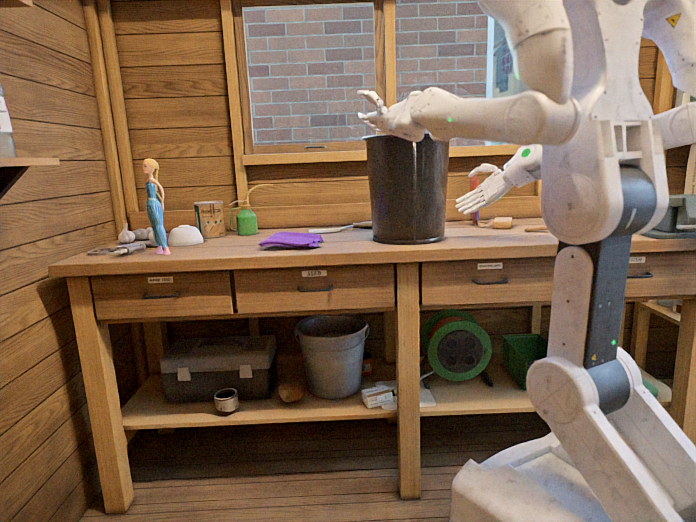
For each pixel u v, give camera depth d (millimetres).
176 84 1837
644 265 1416
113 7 1776
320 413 1608
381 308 1451
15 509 1266
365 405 1649
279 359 2086
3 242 1260
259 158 1839
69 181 1576
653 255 1410
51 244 1465
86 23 1719
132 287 1402
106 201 1816
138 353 1991
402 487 1569
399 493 1611
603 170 861
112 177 1836
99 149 1781
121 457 1555
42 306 1409
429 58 2788
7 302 1266
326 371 1663
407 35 2759
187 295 1411
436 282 1416
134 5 1776
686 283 1430
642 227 951
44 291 1422
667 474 992
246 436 1982
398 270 1412
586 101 887
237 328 2052
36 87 1426
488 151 1849
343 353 1648
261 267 1366
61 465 1471
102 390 1477
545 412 1053
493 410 1597
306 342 1664
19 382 1299
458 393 1706
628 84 911
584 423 964
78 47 1668
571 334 1005
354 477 1700
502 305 1456
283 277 1404
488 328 2072
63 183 1542
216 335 2057
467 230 1671
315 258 1363
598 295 965
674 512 852
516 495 1058
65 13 1598
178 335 2054
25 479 1309
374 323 2058
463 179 1934
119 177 1860
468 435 1926
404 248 1389
